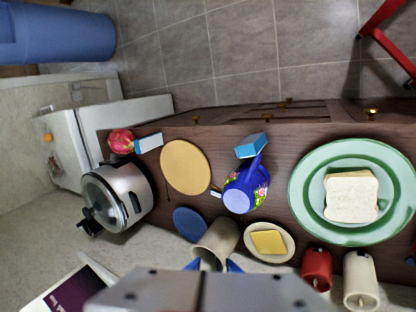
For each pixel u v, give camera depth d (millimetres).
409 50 761
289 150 433
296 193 436
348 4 829
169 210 720
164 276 122
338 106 683
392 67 827
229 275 129
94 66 1921
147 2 1377
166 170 639
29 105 1175
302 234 483
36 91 1207
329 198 389
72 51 1400
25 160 1168
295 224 484
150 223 819
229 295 99
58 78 1322
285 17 998
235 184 399
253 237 546
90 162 979
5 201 1052
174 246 701
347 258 419
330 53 953
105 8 1600
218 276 127
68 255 688
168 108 1483
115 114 1088
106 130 756
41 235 819
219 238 503
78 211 1015
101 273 564
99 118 1003
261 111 841
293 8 962
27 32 1043
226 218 576
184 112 1209
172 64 1455
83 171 940
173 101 1564
